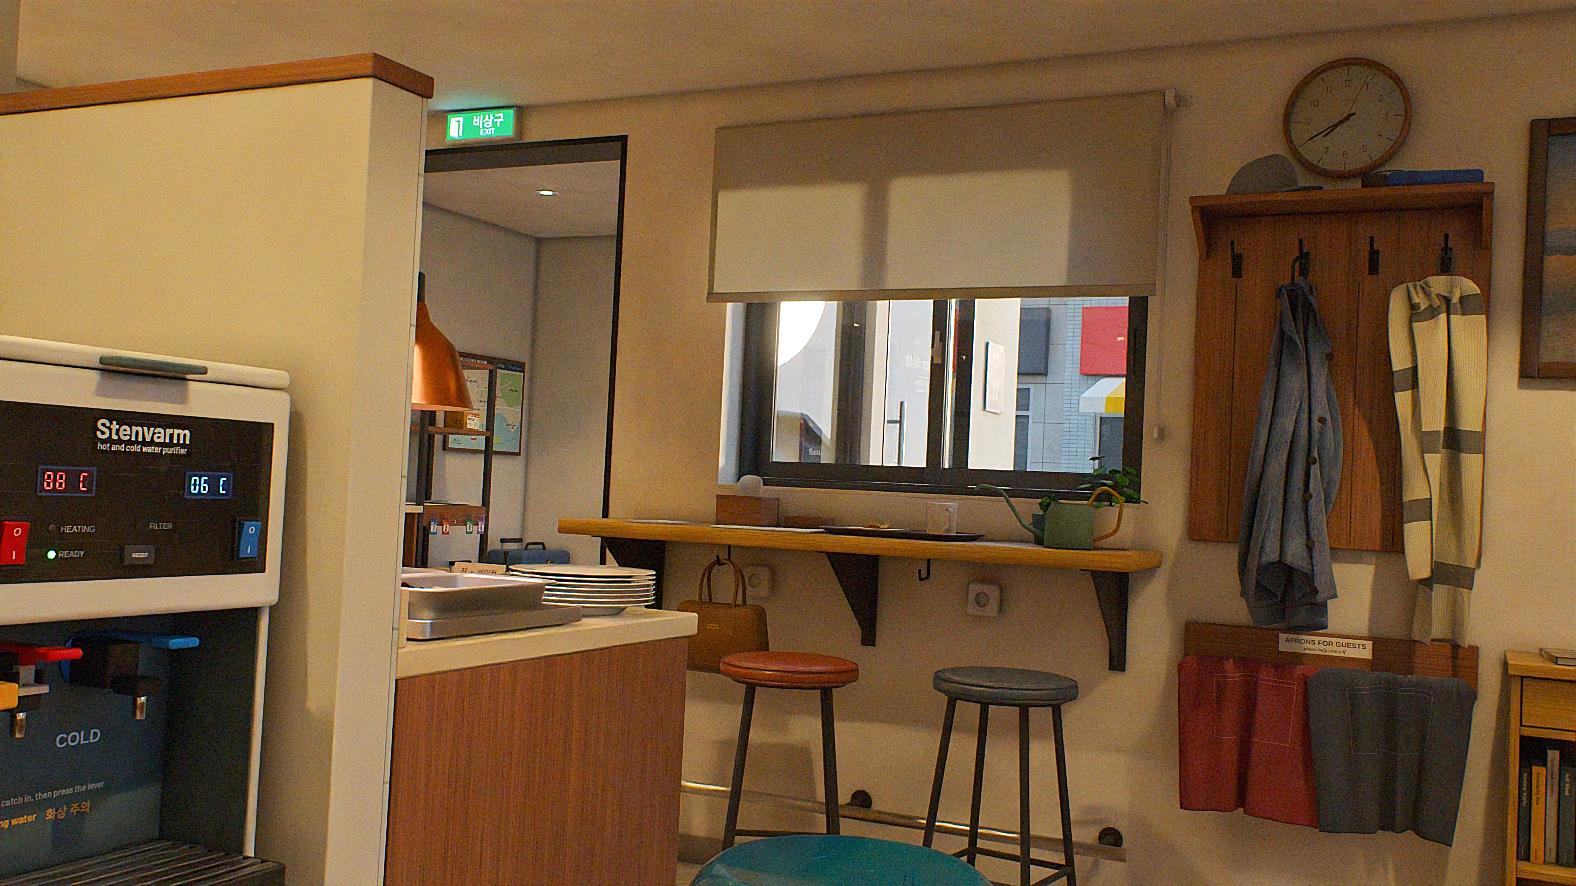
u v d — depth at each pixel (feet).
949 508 11.401
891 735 12.256
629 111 13.753
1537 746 10.108
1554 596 10.137
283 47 12.682
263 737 4.469
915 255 12.157
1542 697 9.281
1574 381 10.151
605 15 11.369
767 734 12.772
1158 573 11.341
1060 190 11.641
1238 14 10.667
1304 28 10.910
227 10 11.730
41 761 4.134
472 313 24.544
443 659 4.797
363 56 4.415
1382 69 10.701
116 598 3.856
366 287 4.413
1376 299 10.683
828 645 12.556
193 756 4.460
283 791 4.422
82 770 4.256
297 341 4.492
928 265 12.101
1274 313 10.995
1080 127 11.592
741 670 10.402
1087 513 10.590
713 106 13.347
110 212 4.894
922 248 12.131
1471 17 10.520
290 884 4.390
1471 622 10.356
